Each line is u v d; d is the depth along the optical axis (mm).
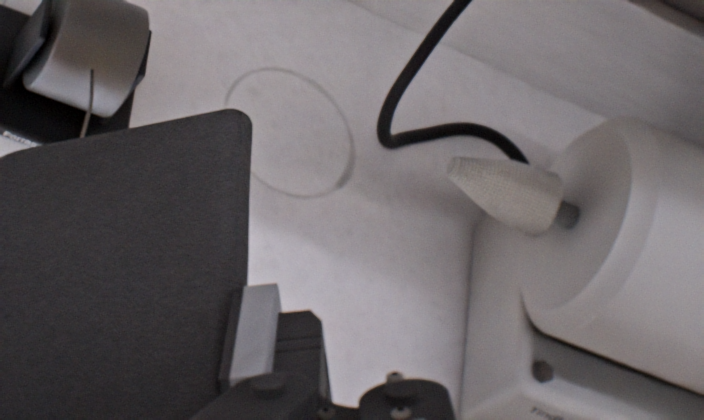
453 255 808
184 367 271
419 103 849
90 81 699
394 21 869
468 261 810
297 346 262
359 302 770
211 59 806
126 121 756
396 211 807
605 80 879
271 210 775
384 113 794
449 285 798
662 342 691
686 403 756
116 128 751
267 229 769
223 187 310
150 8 805
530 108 882
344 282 772
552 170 748
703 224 681
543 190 699
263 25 831
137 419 263
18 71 725
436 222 814
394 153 825
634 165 689
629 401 741
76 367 278
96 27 706
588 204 708
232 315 267
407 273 790
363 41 854
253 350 253
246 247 299
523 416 738
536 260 729
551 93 895
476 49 876
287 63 825
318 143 808
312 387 236
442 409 224
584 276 688
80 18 705
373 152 820
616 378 745
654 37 848
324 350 267
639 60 863
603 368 745
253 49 820
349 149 814
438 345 776
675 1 847
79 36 703
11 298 298
